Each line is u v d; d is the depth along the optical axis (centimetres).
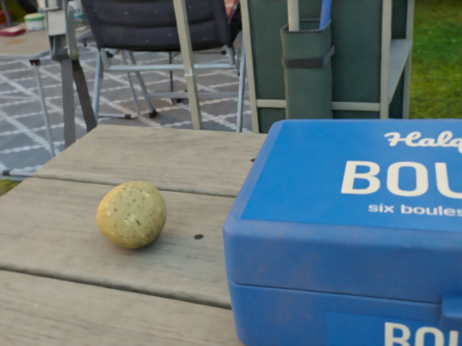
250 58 163.0
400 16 199.5
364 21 147.8
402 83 210.1
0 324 41.2
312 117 151.3
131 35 210.5
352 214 31.9
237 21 229.0
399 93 212.2
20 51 210.8
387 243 29.7
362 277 30.9
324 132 42.0
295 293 32.7
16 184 228.4
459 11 383.4
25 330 40.3
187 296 42.0
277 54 160.4
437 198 32.4
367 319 32.2
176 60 358.5
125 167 61.7
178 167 60.3
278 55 160.4
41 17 239.1
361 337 32.9
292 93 150.4
